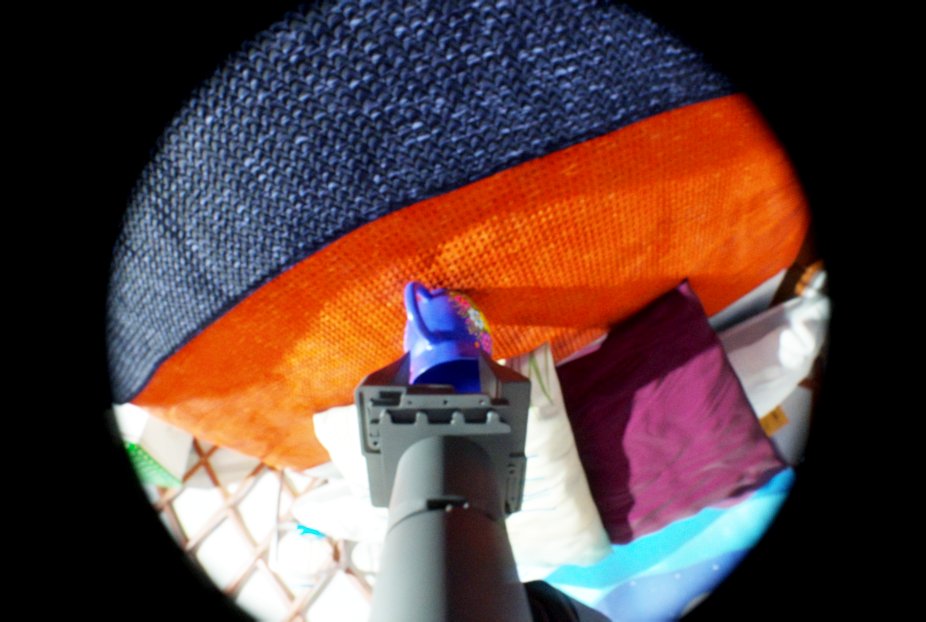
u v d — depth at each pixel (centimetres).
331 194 24.4
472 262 34.2
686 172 29.9
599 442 43.1
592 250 36.0
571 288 40.2
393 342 41.8
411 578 7.8
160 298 27.2
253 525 119.5
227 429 52.1
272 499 129.9
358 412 17.3
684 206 33.4
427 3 15.5
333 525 68.7
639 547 75.7
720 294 48.6
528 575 83.6
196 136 18.0
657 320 43.5
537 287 39.0
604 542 42.6
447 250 32.4
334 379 46.6
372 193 25.1
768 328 48.9
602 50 18.9
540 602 10.8
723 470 38.6
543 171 27.6
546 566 44.2
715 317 55.9
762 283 49.8
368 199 25.4
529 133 23.5
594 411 43.8
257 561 105.5
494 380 19.8
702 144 27.4
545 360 38.0
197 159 19.3
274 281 31.1
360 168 23.3
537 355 38.2
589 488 45.0
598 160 27.6
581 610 9.8
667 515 41.3
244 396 46.5
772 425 69.9
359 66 17.9
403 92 19.9
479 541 9.4
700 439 38.8
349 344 40.5
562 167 27.5
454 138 23.0
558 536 40.1
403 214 28.3
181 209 21.7
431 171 24.7
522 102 21.6
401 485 13.2
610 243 35.7
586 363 46.8
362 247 30.1
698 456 39.2
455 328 29.4
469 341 29.2
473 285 36.8
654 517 41.8
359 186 24.4
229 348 38.0
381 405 16.3
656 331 43.1
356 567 109.8
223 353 38.5
